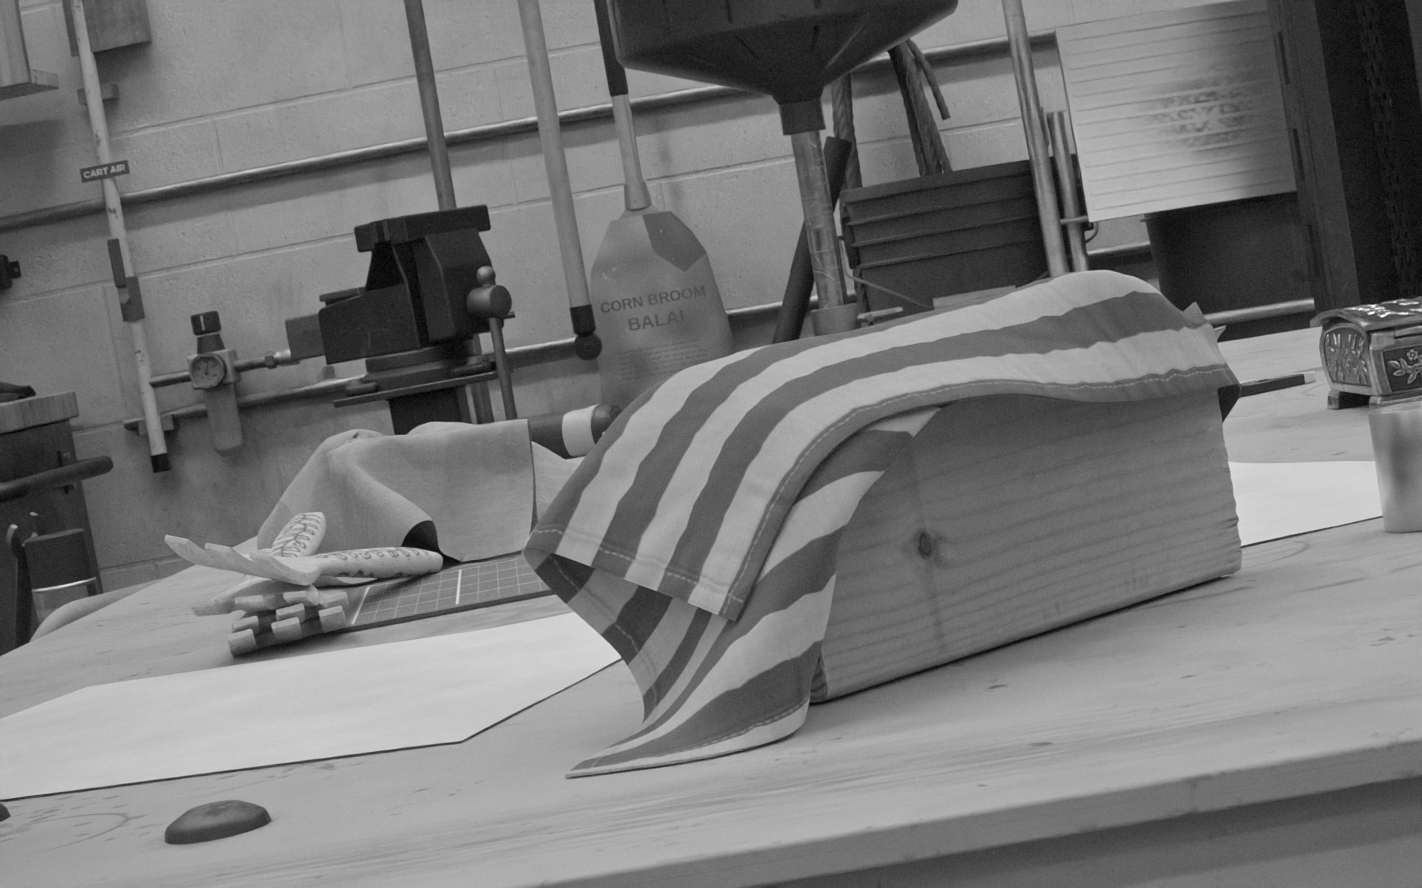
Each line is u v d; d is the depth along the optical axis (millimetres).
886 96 3989
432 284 3635
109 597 2500
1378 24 3274
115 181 3928
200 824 828
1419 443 1059
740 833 707
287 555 1433
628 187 3903
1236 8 3560
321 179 3984
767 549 844
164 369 4021
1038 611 948
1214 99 3556
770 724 829
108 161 3917
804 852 688
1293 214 3596
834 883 713
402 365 3675
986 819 688
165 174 3975
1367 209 3310
